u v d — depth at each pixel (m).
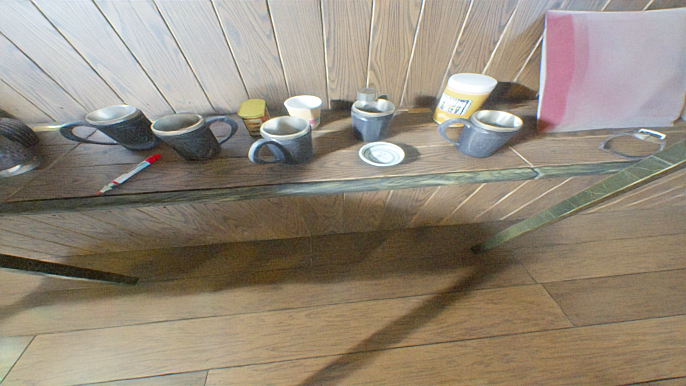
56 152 0.519
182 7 0.452
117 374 0.531
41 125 0.611
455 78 0.516
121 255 0.755
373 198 0.533
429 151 0.513
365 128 0.498
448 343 0.572
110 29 0.470
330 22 0.496
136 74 0.546
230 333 0.590
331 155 0.504
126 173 0.446
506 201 0.629
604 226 0.830
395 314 0.621
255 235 0.686
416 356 0.553
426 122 0.611
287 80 0.593
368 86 0.628
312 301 0.647
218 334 0.589
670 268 0.712
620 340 0.575
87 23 0.458
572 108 0.530
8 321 0.614
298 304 0.641
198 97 0.608
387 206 0.583
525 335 0.584
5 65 0.505
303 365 0.542
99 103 0.596
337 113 0.658
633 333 0.585
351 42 0.533
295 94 0.627
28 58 0.499
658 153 0.306
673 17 0.499
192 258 0.746
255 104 0.538
